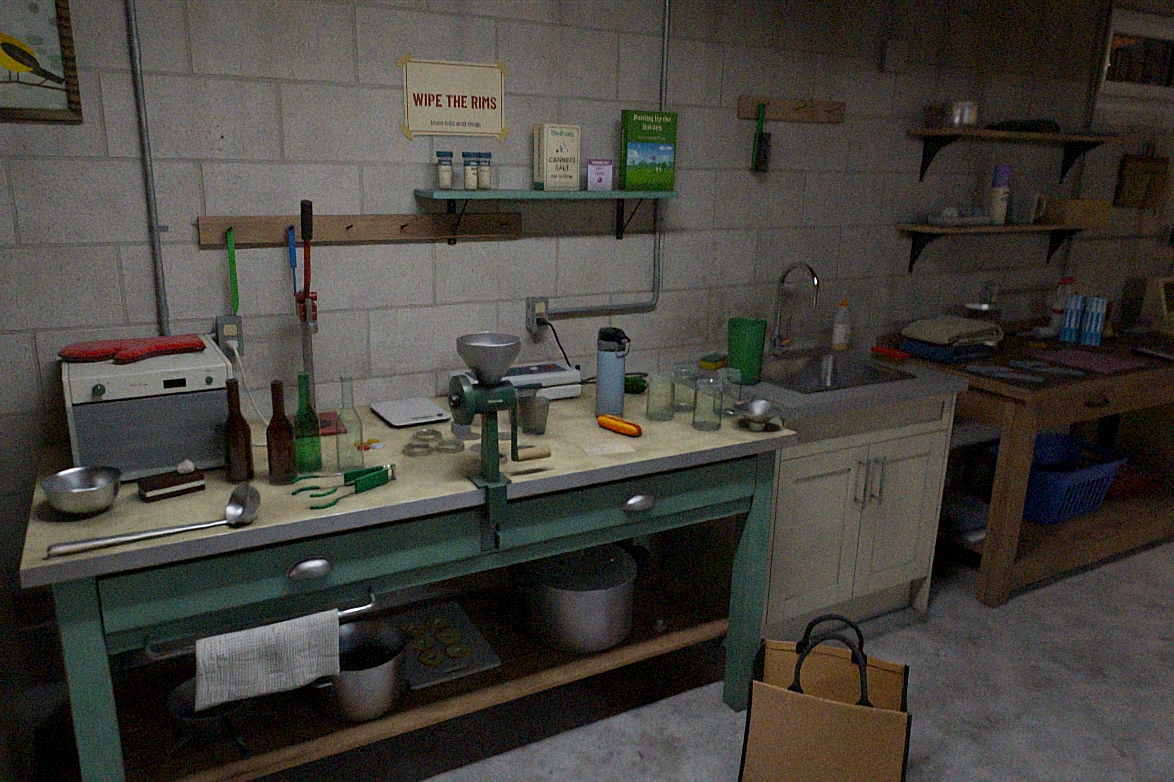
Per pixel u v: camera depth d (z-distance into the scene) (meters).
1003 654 2.893
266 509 1.764
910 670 2.789
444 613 2.606
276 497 1.826
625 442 2.230
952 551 3.652
